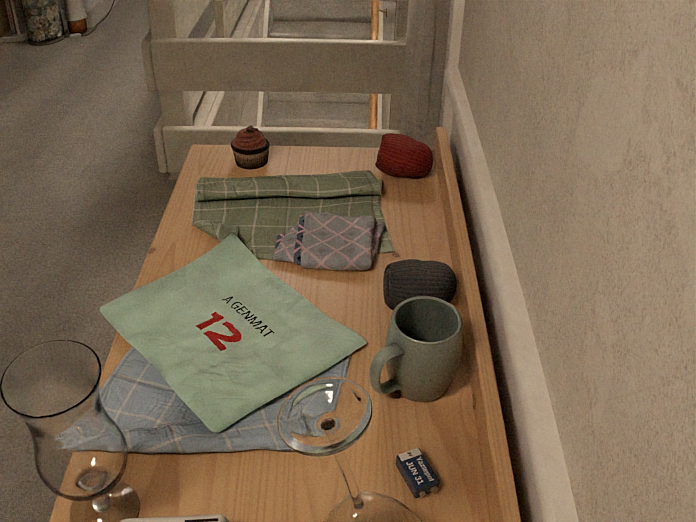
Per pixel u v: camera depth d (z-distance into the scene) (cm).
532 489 62.0
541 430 55.7
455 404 74.4
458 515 63.5
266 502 64.3
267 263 93.2
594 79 48.7
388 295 84.2
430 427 71.9
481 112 93.9
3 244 226.9
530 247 66.7
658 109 37.8
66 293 207.7
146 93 323.0
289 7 460.0
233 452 68.8
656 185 38.2
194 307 85.4
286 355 78.8
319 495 65.1
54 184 257.6
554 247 58.6
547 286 60.4
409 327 76.9
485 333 76.1
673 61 35.7
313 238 94.3
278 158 115.6
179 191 107.1
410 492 65.5
